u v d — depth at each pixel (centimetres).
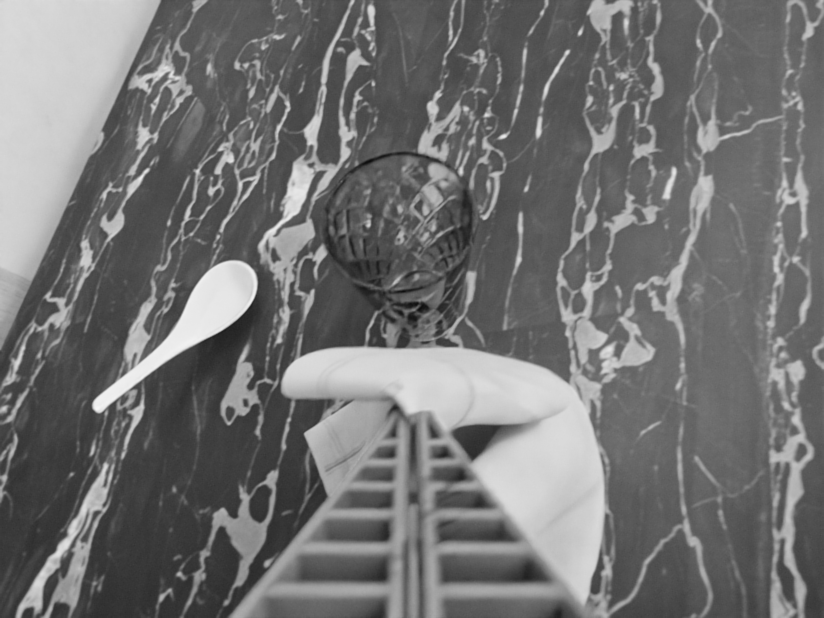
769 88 42.3
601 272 39.2
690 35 44.8
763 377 35.5
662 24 45.5
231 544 36.3
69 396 41.4
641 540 33.3
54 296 44.5
